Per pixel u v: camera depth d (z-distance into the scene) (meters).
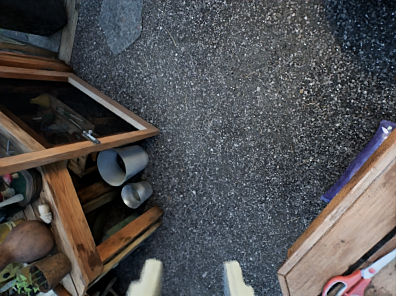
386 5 0.908
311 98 1.105
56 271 0.913
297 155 1.196
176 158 1.532
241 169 1.353
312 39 1.042
